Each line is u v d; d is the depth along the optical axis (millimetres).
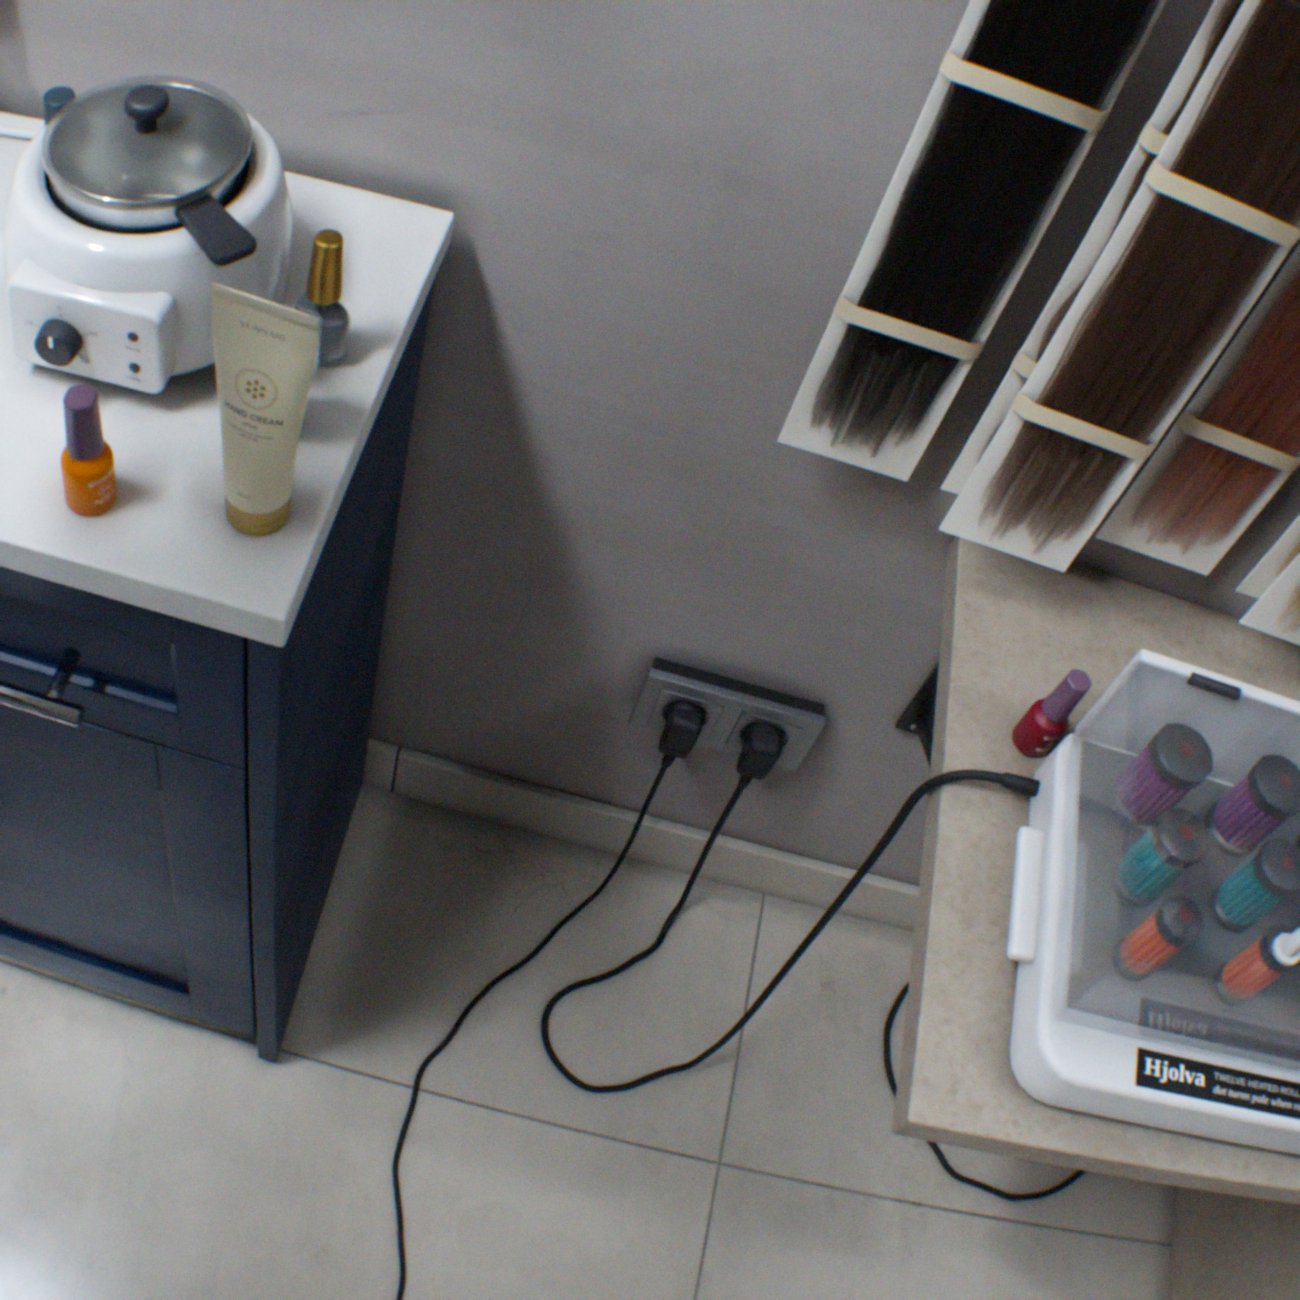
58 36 847
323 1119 1334
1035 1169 1450
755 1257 1346
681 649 1261
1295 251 774
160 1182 1265
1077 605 1058
